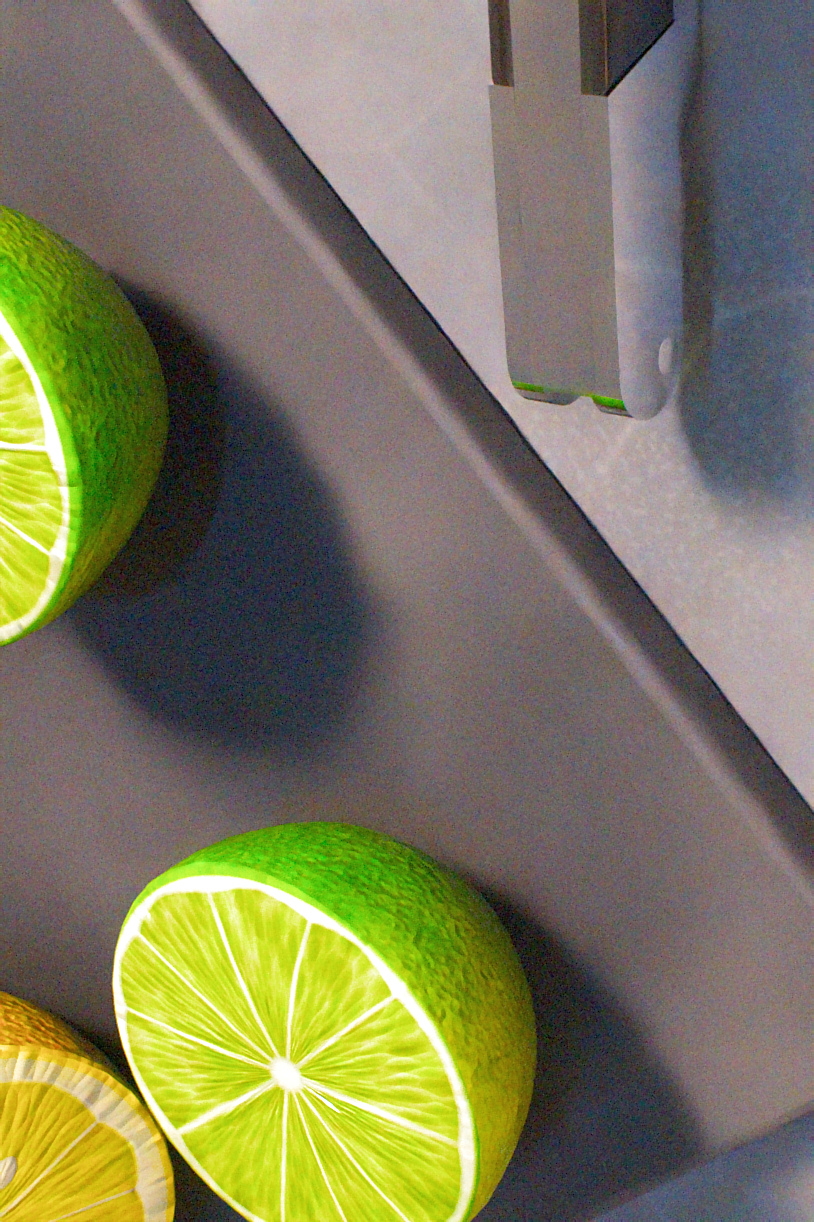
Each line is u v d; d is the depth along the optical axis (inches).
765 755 9.05
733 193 8.20
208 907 9.15
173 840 10.99
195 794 10.76
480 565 9.17
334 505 9.50
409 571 9.41
